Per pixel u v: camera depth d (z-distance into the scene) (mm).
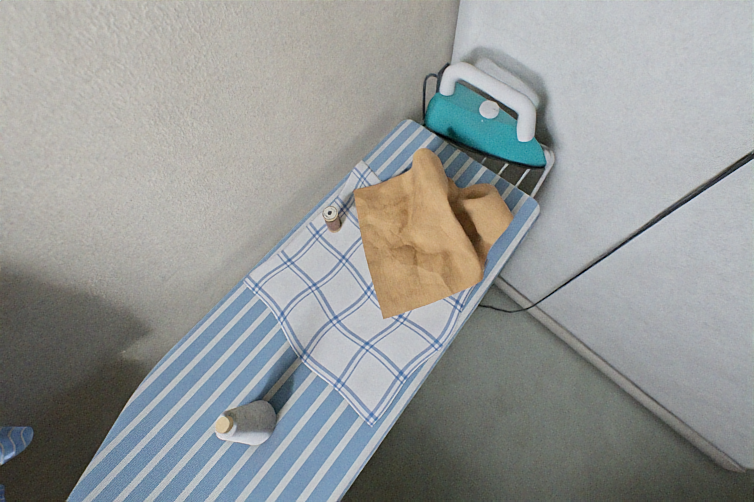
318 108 590
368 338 565
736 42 493
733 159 584
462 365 1376
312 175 689
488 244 623
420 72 782
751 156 540
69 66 313
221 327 581
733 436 1069
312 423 514
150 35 344
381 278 604
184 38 368
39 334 438
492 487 1199
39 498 622
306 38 487
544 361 1371
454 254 604
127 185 410
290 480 484
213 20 380
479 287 597
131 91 358
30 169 334
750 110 530
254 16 412
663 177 681
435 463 1235
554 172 867
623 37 576
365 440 502
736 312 772
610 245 895
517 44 712
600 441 1249
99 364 540
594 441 1249
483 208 600
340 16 512
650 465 1216
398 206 655
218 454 501
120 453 507
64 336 465
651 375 1149
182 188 471
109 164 382
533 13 650
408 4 615
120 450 508
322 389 534
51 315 435
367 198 667
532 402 1310
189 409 528
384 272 607
